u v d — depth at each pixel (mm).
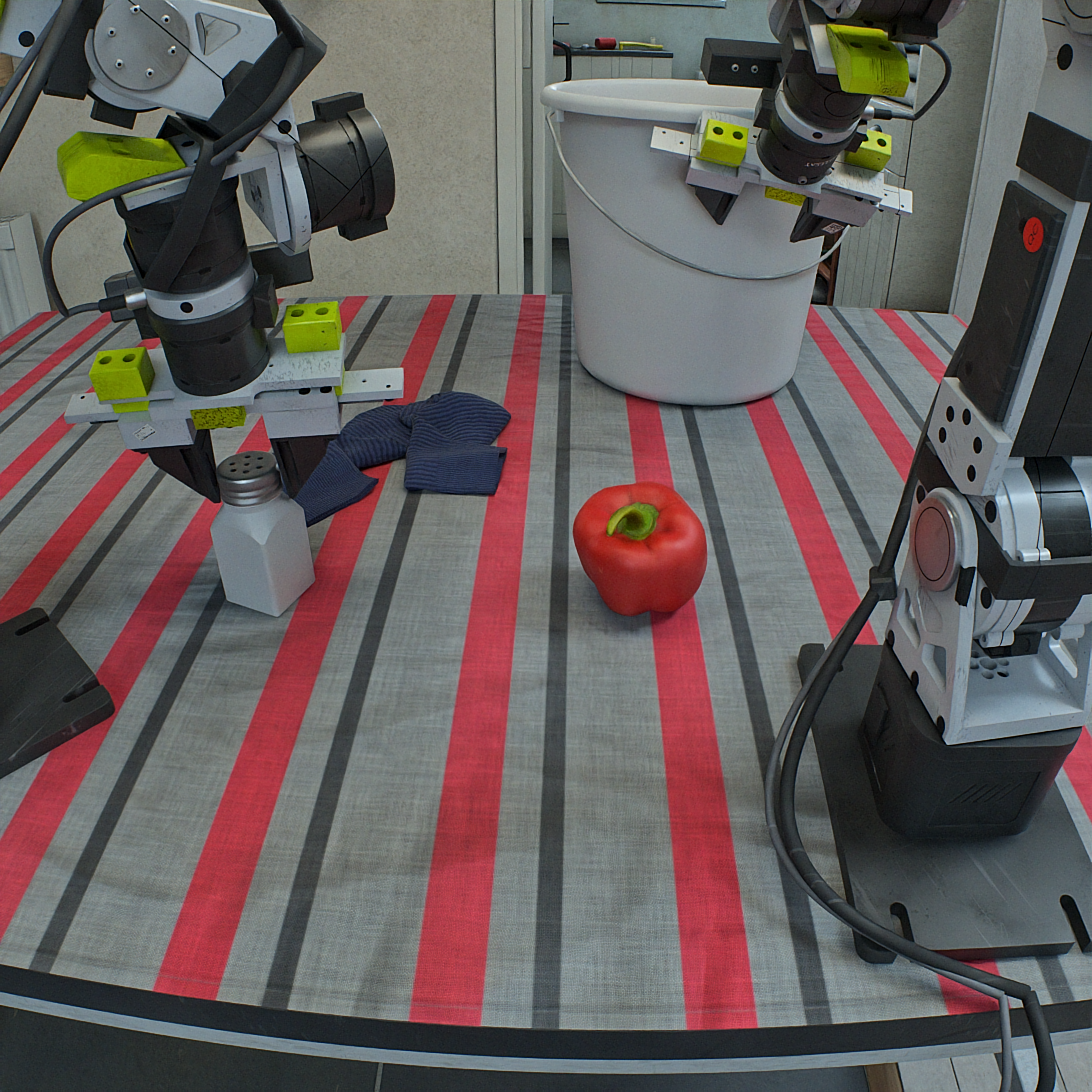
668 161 671
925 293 2403
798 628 542
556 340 957
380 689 497
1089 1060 909
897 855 381
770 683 500
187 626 542
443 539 627
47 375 912
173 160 365
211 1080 922
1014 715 352
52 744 445
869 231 2493
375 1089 930
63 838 396
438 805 427
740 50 568
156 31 318
